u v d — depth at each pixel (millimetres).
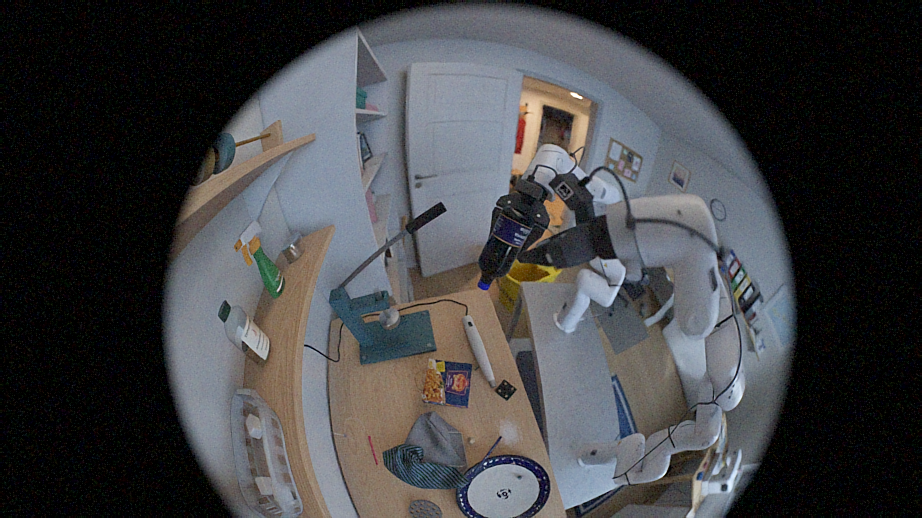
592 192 456
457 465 475
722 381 98
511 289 1638
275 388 183
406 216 1634
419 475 438
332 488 306
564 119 3181
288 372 204
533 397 1235
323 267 590
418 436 510
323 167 312
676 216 94
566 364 833
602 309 1984
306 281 303
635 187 1729
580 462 585
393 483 421
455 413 572
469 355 679
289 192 300
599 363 838
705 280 91
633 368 1612
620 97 557
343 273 652
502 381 625
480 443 525
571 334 915
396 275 1111
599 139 1179
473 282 2058
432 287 1997
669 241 112
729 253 595
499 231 336
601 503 880
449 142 1059
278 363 207
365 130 650
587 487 518
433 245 1798
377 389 588
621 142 1151
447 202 1501
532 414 579
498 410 584
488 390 618
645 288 2271
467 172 1340
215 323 94
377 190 1061
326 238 380
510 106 879
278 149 86
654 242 127
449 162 1206
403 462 457
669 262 129
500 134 1119
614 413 702
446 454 485
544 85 1246
